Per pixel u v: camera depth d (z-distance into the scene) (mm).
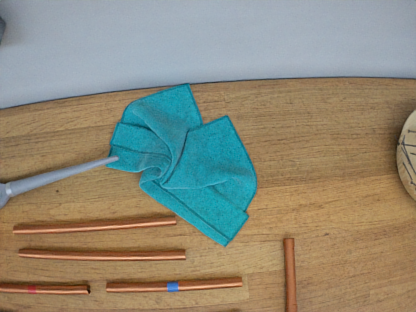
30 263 454
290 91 530
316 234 470
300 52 463
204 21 379
